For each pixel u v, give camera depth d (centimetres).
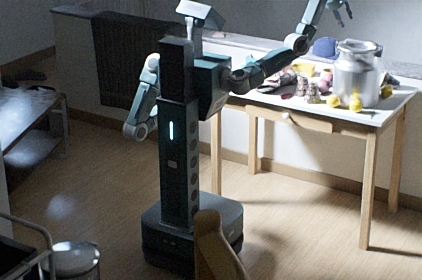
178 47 325.1
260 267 378.1
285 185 455.9
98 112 535.4
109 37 501.8
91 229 411.9
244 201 438.5
